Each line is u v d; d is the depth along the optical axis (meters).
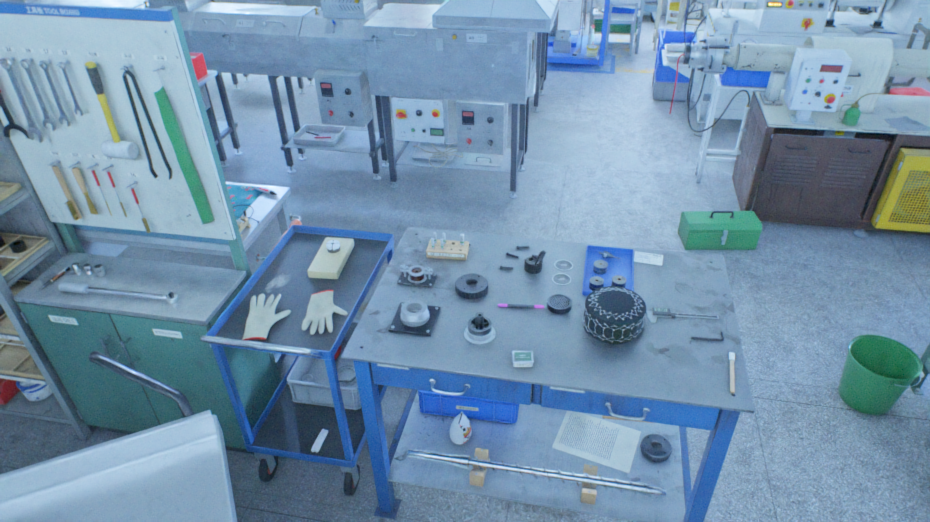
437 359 1.947
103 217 2.408
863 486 2.544
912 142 3.535
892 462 2.632
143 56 1.976
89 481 1.804
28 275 2.709
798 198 3.819
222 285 2.380
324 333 2.174
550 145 5.054
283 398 2.690
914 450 2.678
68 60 2.037
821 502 2.490
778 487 2.546
